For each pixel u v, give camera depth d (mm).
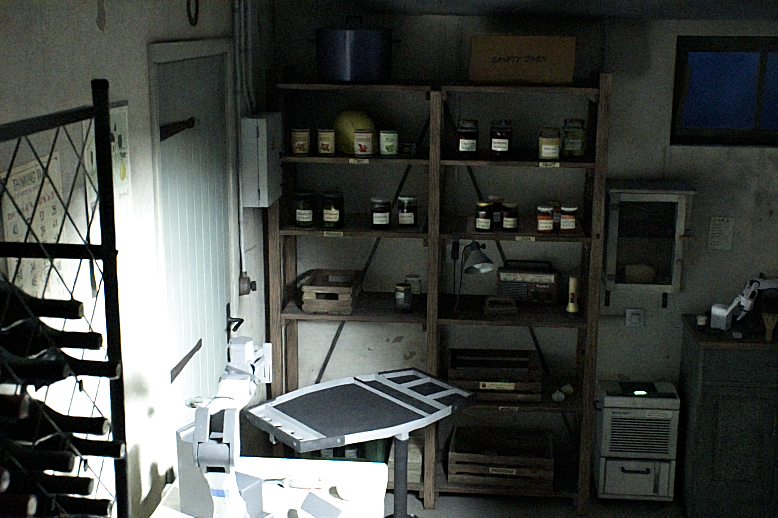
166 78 3143
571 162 4320
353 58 4350
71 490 1632
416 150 4655
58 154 2353
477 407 4595
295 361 5026
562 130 4738
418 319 4528
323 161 4410
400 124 4797
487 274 4919
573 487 4700
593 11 4481
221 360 3912
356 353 5062
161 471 3200
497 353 4866
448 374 4796
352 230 4487
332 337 5054
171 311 3260
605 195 4757
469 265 4260
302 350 5084
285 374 5119
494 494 4876
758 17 4438
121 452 1774
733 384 4490
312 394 4063
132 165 2862
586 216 4747
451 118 4748
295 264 4919
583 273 4807
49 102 2305
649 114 4689
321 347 5071
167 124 3165
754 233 4767
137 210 2913
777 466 4555
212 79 3672
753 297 4402
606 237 4694
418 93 4758
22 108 2171
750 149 4683
